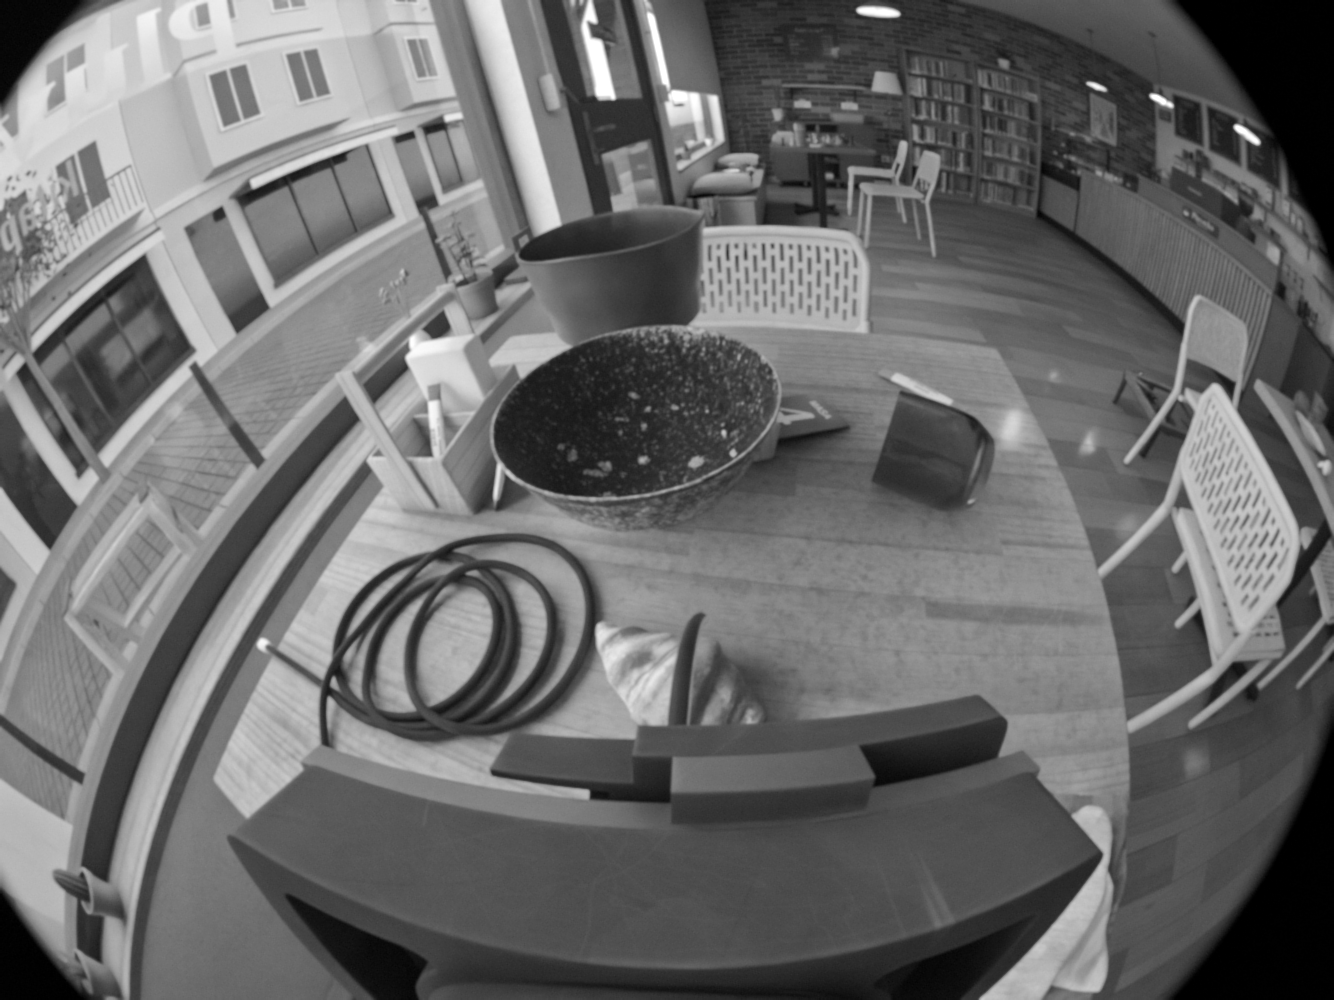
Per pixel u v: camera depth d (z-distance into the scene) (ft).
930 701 0.731
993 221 10.611
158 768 1.093
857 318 2.830
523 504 1.339
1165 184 5.612
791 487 1.188
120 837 0.760
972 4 6.083
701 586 1.039
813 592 0.967
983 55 7.772
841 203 12.292
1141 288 6.371
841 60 10.714
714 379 1.191
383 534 1.372
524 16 2.713
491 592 1.110
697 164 9.716
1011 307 6.312
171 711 1.321
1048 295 6.573
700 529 1.153
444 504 1.337
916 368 1.454
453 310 1.383
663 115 6.902
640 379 1.289
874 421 1.302
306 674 1.008
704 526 1.157
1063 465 3.769
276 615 1.862
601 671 0.939
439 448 1.399
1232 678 1.285
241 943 1.024
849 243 2.553
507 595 1.093
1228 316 1.443
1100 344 5.168
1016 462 1.069
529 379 1.174
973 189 12.020
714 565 1.071
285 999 1.035
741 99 13.365
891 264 8.062
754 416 1.047
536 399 1.187
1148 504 3.026
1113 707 0.543
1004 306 6.358
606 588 1.085
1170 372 4.289
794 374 1.540
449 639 1.058
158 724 1.266
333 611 1.183
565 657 0.977
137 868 0.674
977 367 1.403
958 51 8.221
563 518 1.269
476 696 0.918
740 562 1.062
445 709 0.910
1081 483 3.535
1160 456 3.336
